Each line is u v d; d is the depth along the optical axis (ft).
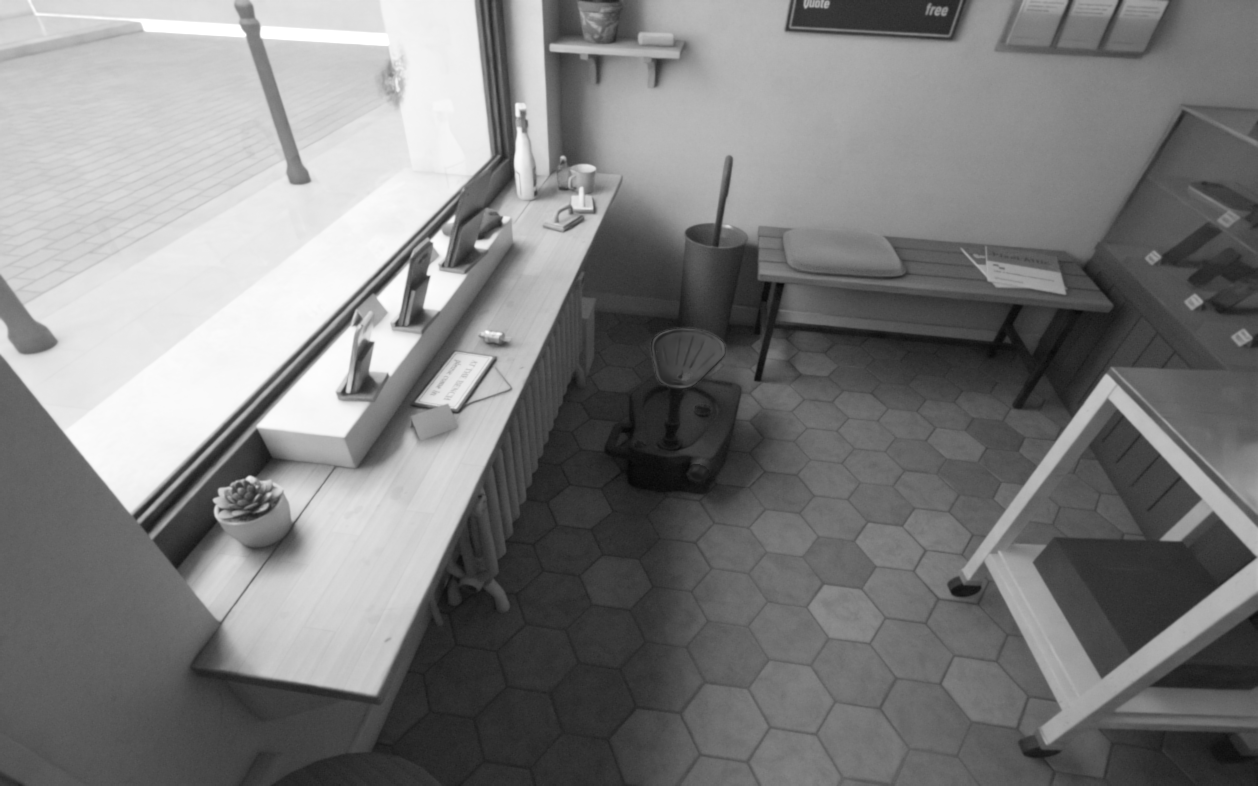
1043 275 6.469
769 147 6.822
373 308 3.905
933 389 7.391
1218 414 3.303
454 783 3.995
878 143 6.638
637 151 7.052
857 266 6.378
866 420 6.914
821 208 7.193
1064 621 4.236
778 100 6.495
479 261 4.641
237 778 2.823
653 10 6.113
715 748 4.204
